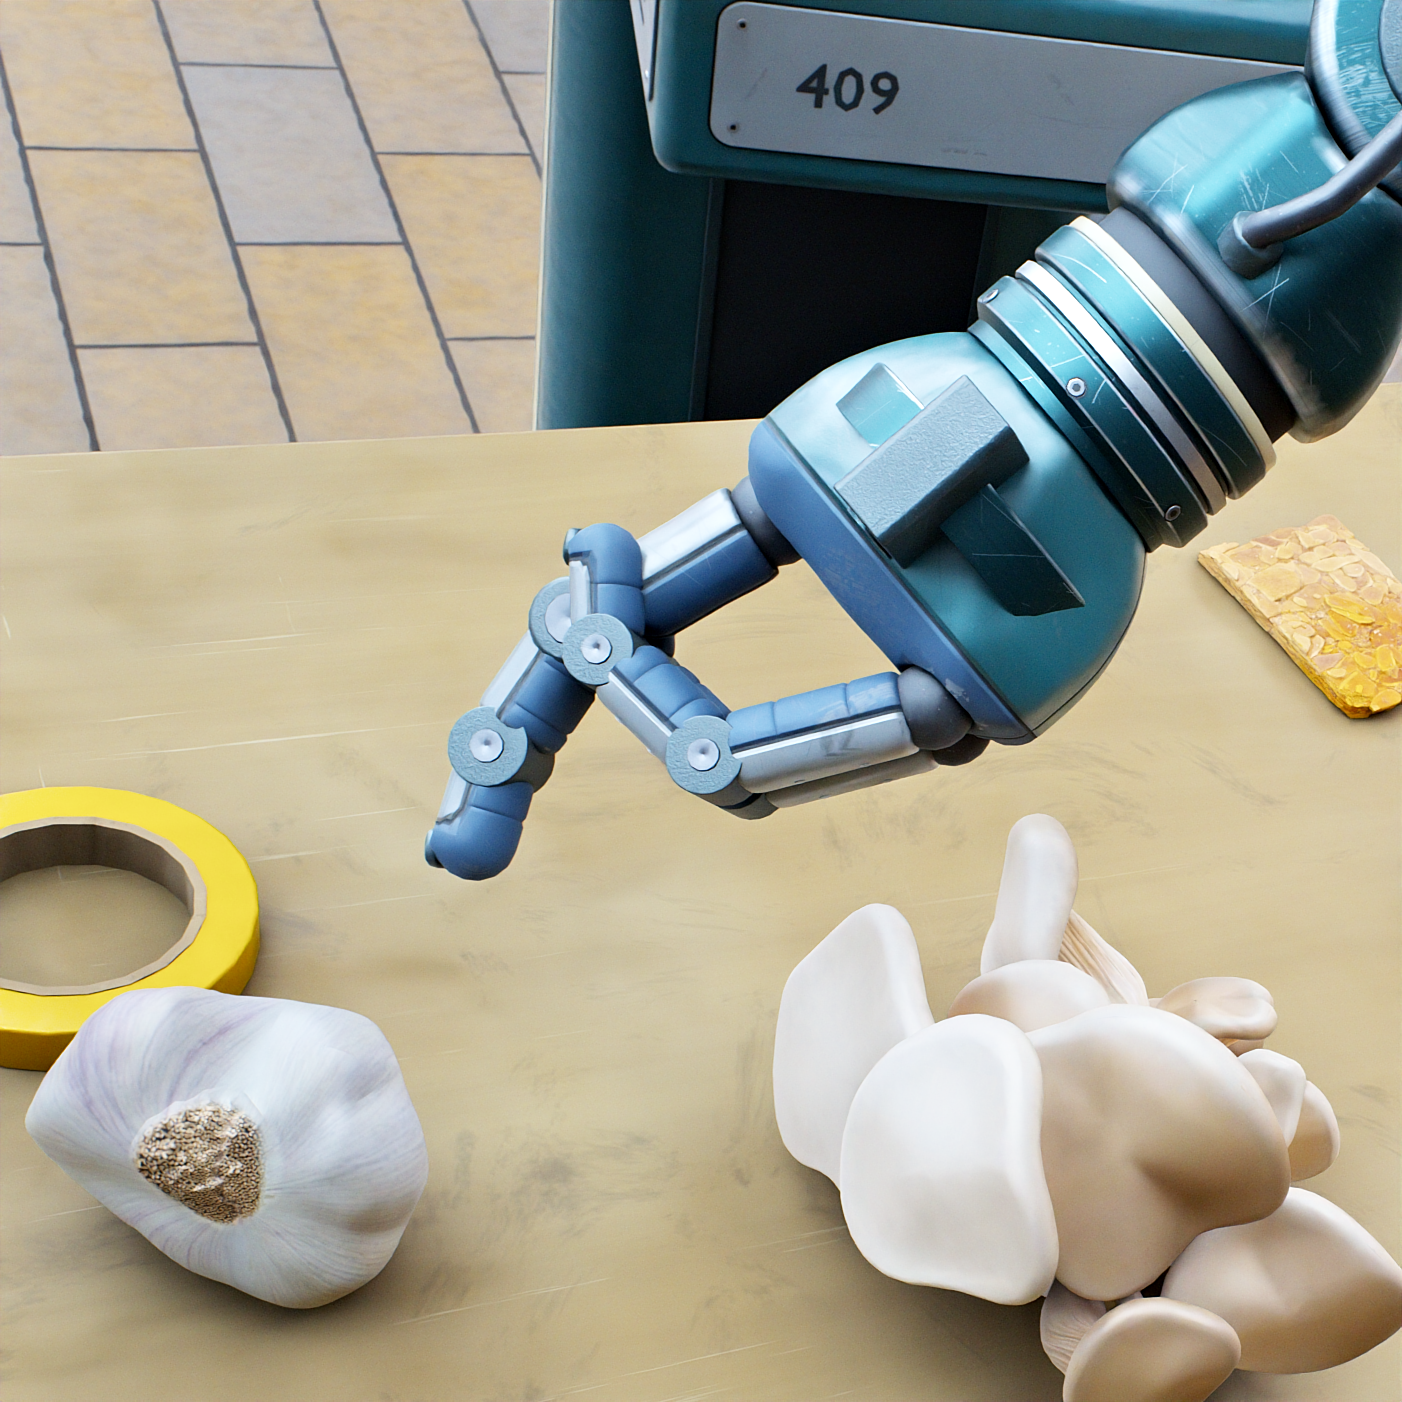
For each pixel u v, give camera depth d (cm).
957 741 50.5
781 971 60.7
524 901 60.3
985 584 47.9
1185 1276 52.6
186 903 57.7
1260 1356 53.8
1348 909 66.8
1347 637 73.8
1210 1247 52.6
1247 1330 52.9
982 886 64.2
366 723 63.0
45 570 63.9
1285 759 70.3
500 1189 54.7
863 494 46.2
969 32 83.0
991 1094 48.2
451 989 58.0
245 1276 49.9
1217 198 47.4
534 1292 53.2
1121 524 49.0
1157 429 48.1
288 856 59.5
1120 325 47.6
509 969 58.8
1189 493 49.0
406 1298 52.4
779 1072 56.4
